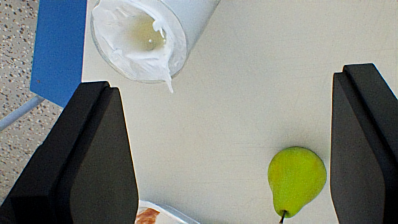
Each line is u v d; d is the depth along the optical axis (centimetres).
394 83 49.2
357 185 8.3
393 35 46.5
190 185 67.1
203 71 55.8
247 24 50.7
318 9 47.4
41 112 167.0
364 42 47.8
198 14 42.4
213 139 61.1
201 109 59.0
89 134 8.4
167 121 61.9
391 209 6.8
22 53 154.3
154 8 39.2
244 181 63.4
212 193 66.6
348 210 9.2
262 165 60.9
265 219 66.2
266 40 51.1
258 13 49.6
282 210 52.3
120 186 9.9
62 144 7.9
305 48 50.2
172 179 67.6
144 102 61.3
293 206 51.8
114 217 9.3
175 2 39.7
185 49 40.4
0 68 161.3
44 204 6.8
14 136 179.0
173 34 40.0
